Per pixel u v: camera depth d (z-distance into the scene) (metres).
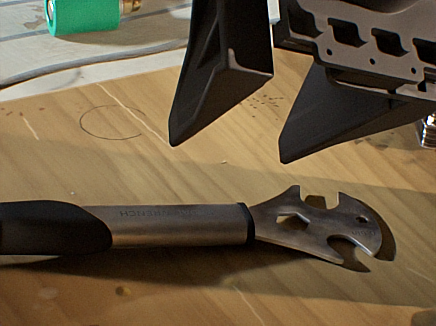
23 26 0.855
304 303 0.584
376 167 0.692
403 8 0.469
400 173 0.688
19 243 0.580
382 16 0.467
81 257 0.604
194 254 0.612
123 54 0.828
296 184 0.672
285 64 0.791
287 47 0.455
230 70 0.451
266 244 0.623
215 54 0.491
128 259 0.605
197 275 0.597
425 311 0.585
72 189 0.654
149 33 0.858
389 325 0.575
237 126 0.721
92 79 0.800
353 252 0.622
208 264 0.606
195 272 0.599
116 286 0.586
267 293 0.589
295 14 0.449
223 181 0.670
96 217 0.593
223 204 0.622
